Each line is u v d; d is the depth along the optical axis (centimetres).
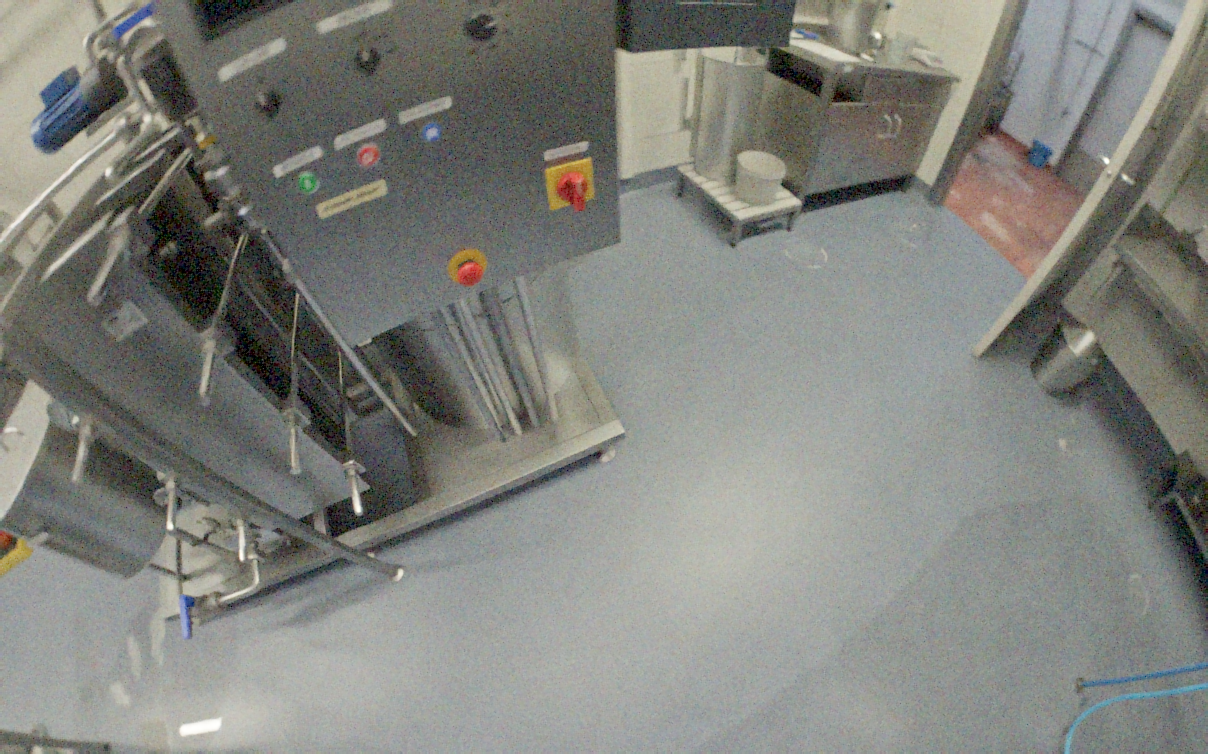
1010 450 131.9
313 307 70.5
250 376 56.1
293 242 43.8
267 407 60.0
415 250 54.5
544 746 92.3
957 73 160.5
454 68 38.1
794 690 97.7
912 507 124.1
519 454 124.2
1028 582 103.4
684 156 214.7
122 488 63.2
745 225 204.4
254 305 64.7
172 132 44.4
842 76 155.0
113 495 60.0
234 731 83.3
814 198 220.8
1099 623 87.8
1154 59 125.0
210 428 55.7
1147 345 116.5
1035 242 213.0
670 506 129.8
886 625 104.6
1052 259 105.7
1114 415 135.8
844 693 95.3
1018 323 164.9
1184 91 52.3
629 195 219.8
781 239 198.4
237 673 94.9
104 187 35.2
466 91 40.9
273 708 90.6
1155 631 76.8
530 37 38.7
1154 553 94.9
